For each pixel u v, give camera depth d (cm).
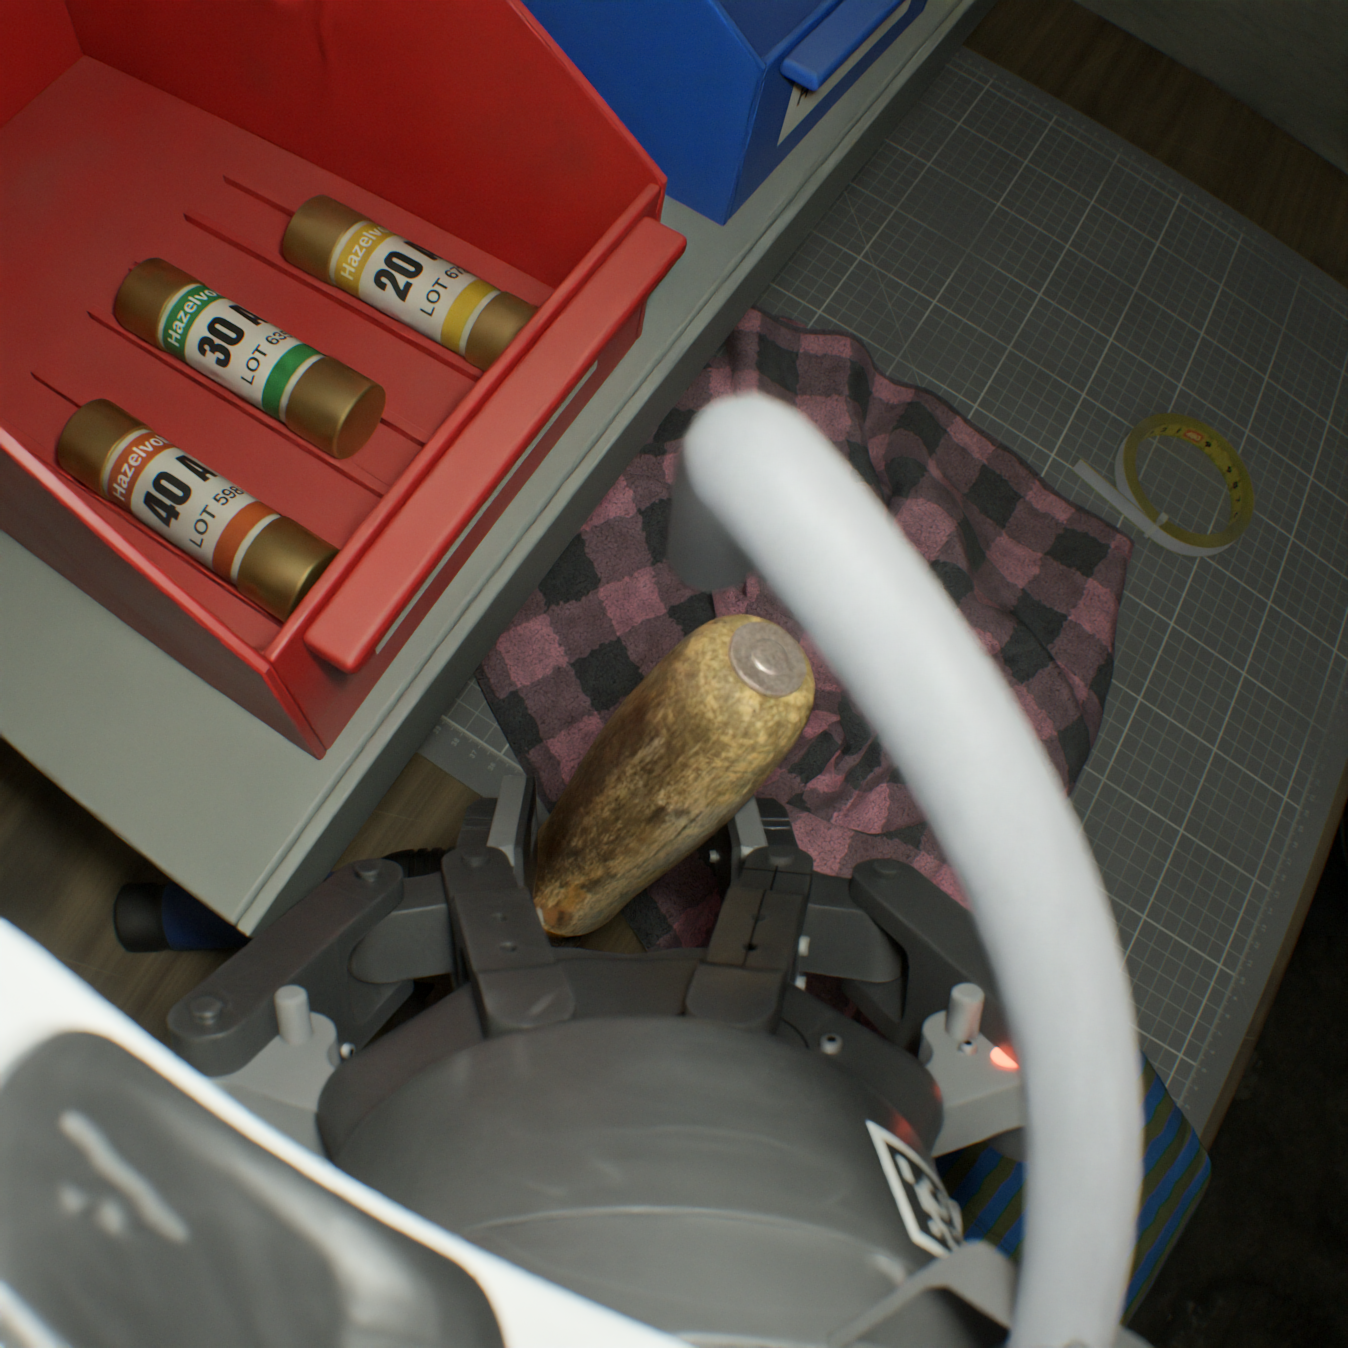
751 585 51.8
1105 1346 6.1
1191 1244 128.1
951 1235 10.2
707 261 31.3
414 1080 11.4
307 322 28.7
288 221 29.8
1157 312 65.0
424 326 27.6
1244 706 56.4
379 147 28.4
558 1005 14.5
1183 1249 127.8
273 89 28.5
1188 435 61.3
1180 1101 48.9
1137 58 74.4
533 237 28.5
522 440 22.0
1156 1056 49.5
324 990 17.1
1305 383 64.9
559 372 22.5
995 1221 46.2
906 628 5.6
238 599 26.0
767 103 28.1
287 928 17.5
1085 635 54.0
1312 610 59.1
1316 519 61.3
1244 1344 123.7
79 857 47.2
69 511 17.4
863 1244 8.9
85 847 47.4
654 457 54.2
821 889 20.3
